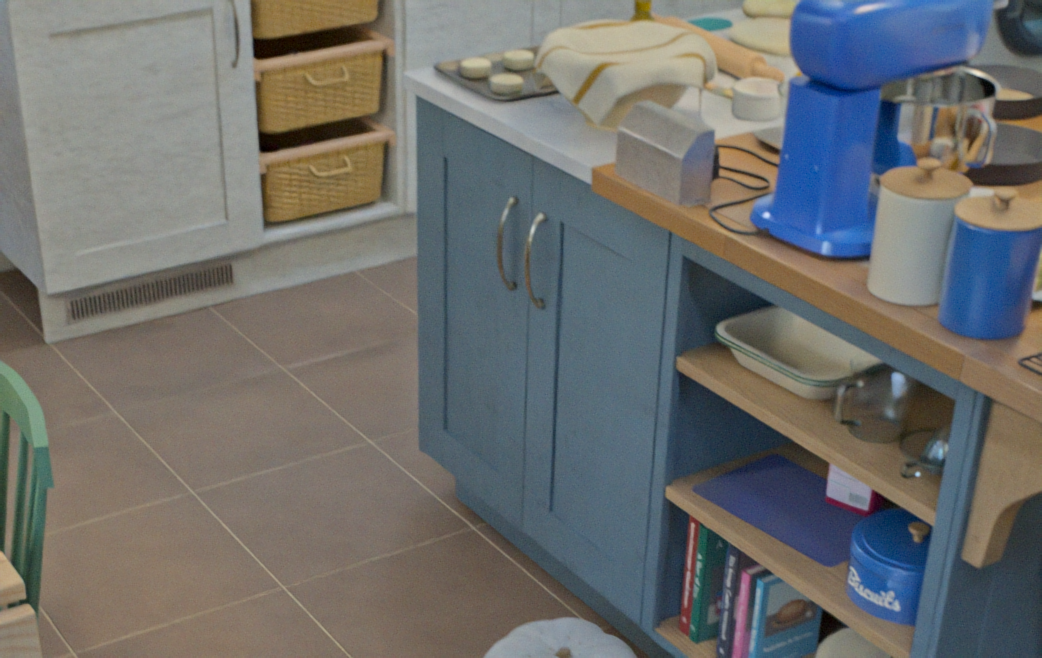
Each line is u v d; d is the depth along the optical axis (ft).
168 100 13.987
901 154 8.142
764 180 8.965
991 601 8.102
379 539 11.907
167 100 13.983
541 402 10.529
